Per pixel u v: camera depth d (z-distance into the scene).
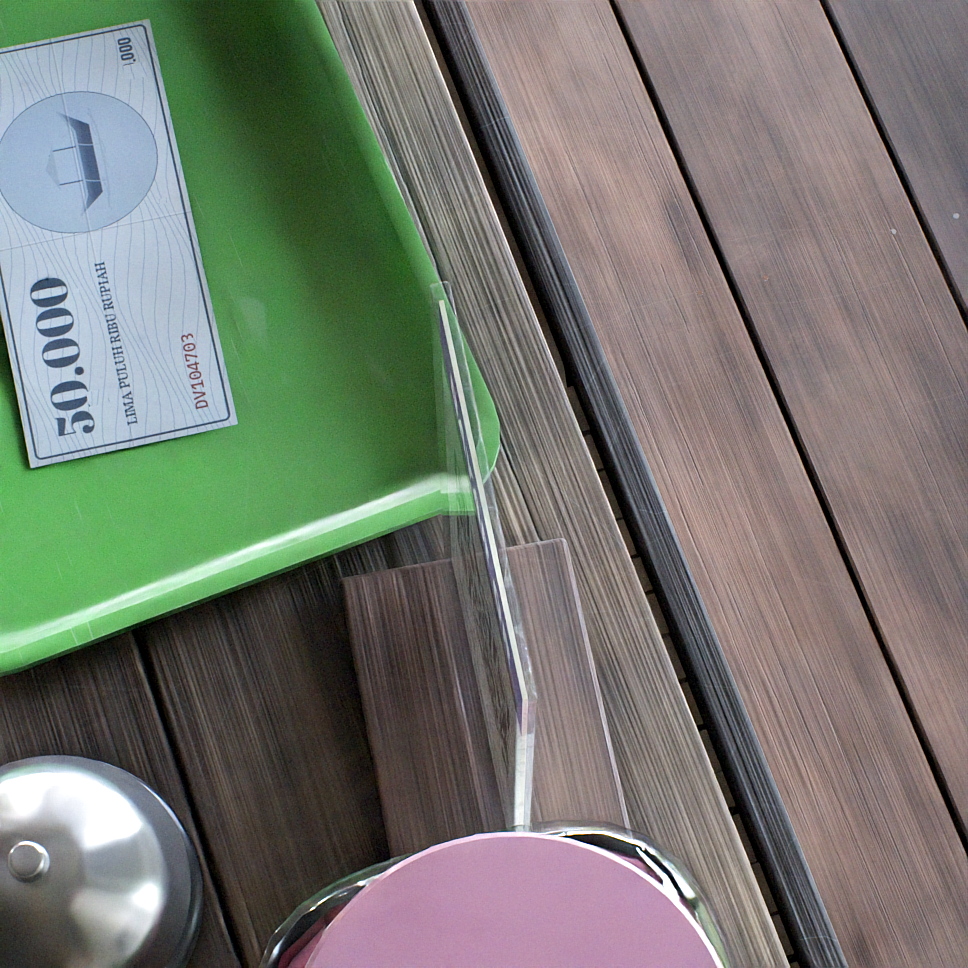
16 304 0.856
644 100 1.923
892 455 1.829
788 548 1.807
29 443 0.841
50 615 0.823
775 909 0.826
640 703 0.817
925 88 1.926
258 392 0.848
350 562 0.833
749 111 1.920
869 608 1.794
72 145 0.876
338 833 0.804
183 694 0.819
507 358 0.856
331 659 0.822
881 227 1.888
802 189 1.898
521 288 0.865
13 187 0.870
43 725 0.815
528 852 0.612
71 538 0.832
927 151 1.909
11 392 0.849
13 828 0.754
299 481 0.838
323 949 0.604
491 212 0.874
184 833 0.791
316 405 0.847
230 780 0.809
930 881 1.728
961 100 1.922
